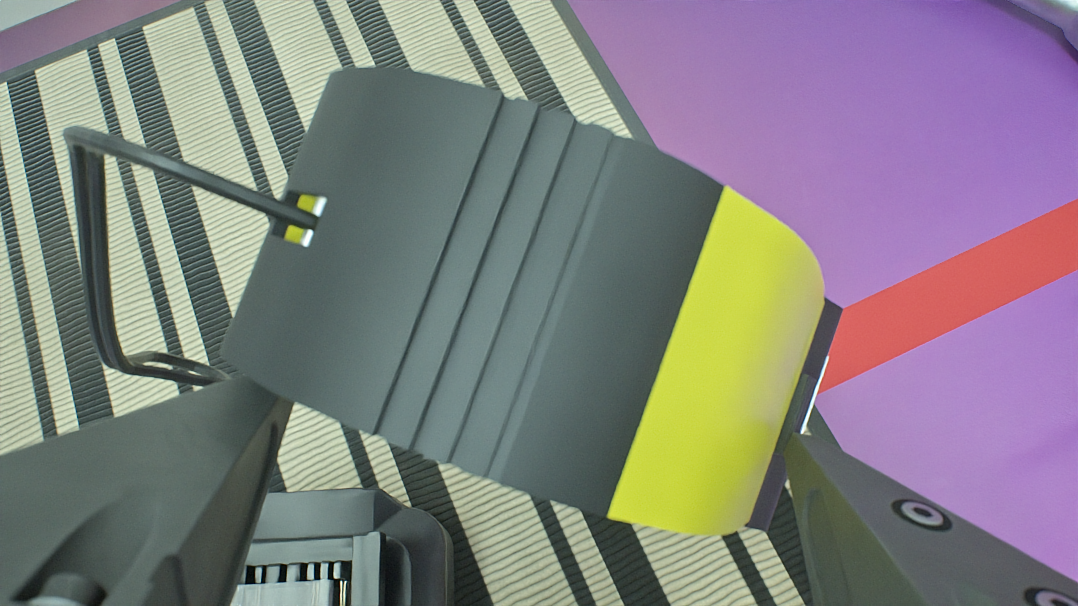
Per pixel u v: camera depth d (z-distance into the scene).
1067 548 0.231
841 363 0.258
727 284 0.100
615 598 0.233
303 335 0.095
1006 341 0.256
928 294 0.264
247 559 0.213
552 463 0.090
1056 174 0.277
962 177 0.280
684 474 0.101
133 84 0.322
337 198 0.098
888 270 0.269
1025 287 0.262
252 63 0.321
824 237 0.275
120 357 0.140
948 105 0.291
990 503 0.238
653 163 0.093
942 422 0.248
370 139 0.098
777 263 0.106
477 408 0.091
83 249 0.128
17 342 0.281
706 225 0.096
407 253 0.092
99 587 0.074
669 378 0.097
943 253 0.269
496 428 0.089
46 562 0.076
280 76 0.317
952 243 0.271
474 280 0.092
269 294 0.102
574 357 0.091
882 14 0.309
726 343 0.102
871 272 0.269
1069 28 0.286
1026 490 0.238
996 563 0.105
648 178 0.092
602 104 0.299
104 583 0.080
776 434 0.142
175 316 0.280
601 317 0.091
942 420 0.248
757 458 0.123
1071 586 0.102
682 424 0.100
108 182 0.304
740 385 0.106
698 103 0.300
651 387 0.095
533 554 0.240
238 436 0.104
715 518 0.110
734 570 0.233
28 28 0.343
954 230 0.272
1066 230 0.269
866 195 0.280
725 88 0.302
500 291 0.090
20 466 0.090
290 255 0.102
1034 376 0.251
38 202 0.304
